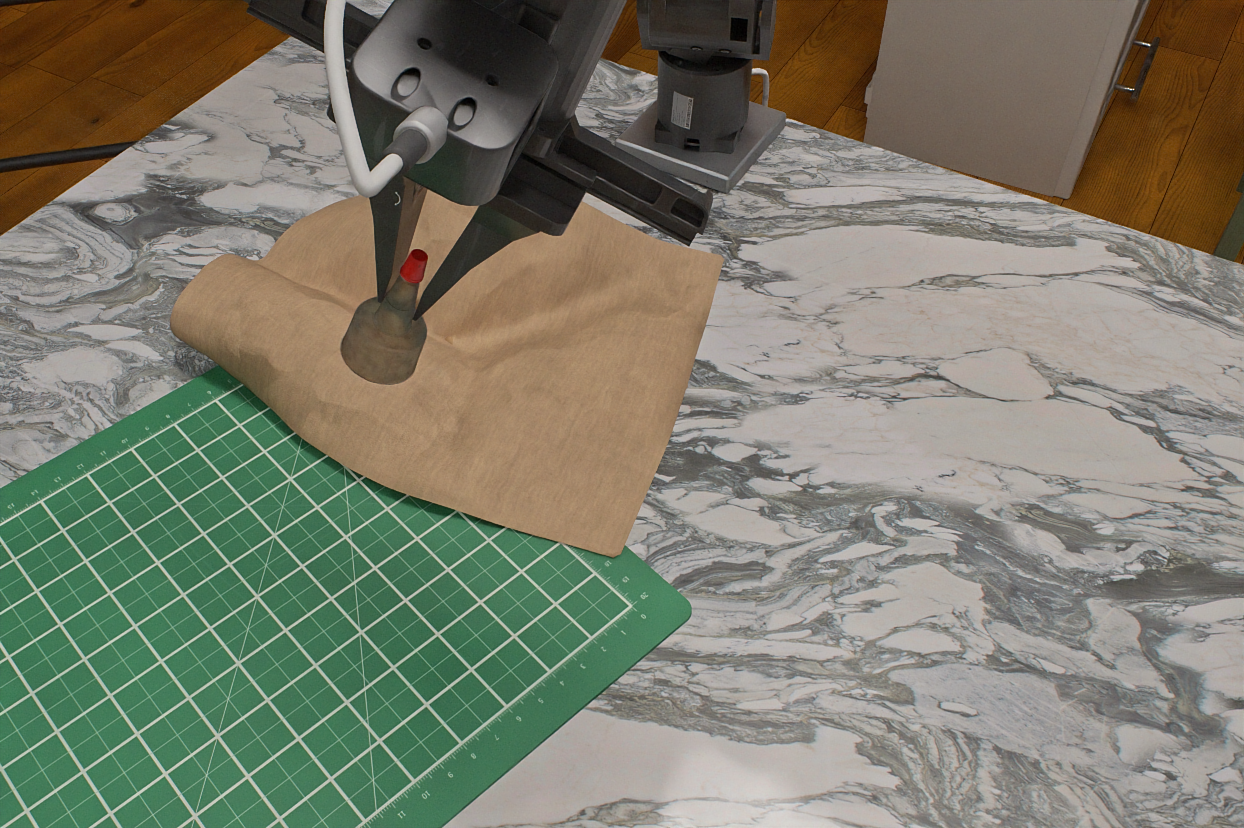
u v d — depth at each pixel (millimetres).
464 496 580
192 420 629
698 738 506
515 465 588
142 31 2254
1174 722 508
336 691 521
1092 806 484
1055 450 610
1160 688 519
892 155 780
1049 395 636
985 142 1868
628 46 2194
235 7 2309
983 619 544
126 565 567
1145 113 2028
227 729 510
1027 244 719
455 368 622
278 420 628
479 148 296
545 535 574
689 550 572
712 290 694
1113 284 694
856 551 570
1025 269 704
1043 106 1780
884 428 622
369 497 593
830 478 600
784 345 664
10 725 512
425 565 565
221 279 642
